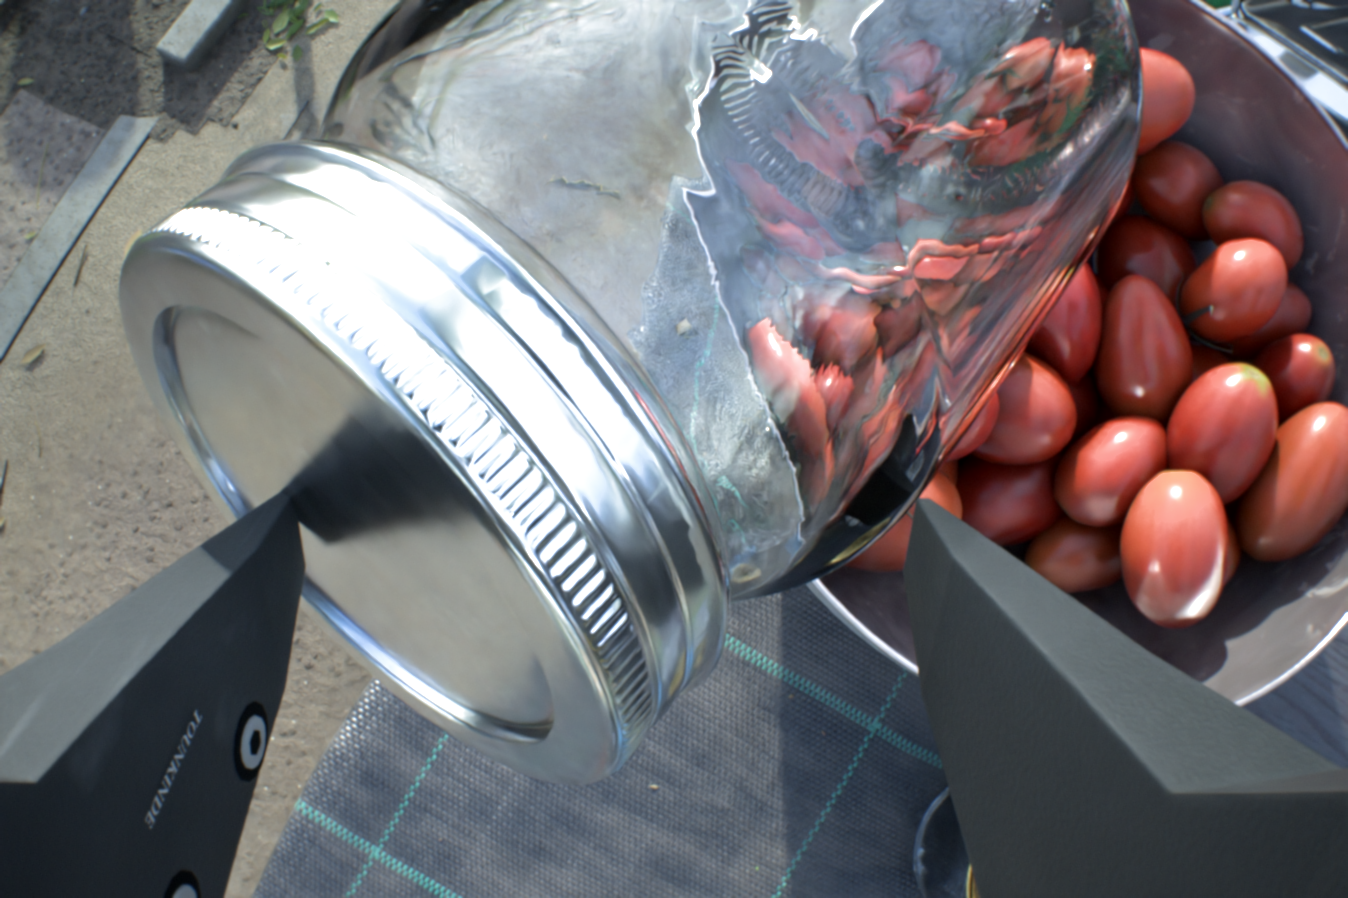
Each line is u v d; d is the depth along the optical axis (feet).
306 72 4.451
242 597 0.349
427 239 0.300
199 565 0.345
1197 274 1.406
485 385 0.289
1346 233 1.381
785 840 1.522
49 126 4.374
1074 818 0.286
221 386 0.371
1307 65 1.743
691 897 1.504
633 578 0.312
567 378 0.300
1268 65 1.344
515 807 1.518
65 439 4.142
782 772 1.539
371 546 0.373
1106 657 0.301
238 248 0.295
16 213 4.299
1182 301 1.439
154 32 4.452
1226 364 1.349
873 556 1.347
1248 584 1.430
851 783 1.539
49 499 4.094
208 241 0.301
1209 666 1.335
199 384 0.387
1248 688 1.207
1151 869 0.247
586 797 1.524
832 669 1.567
